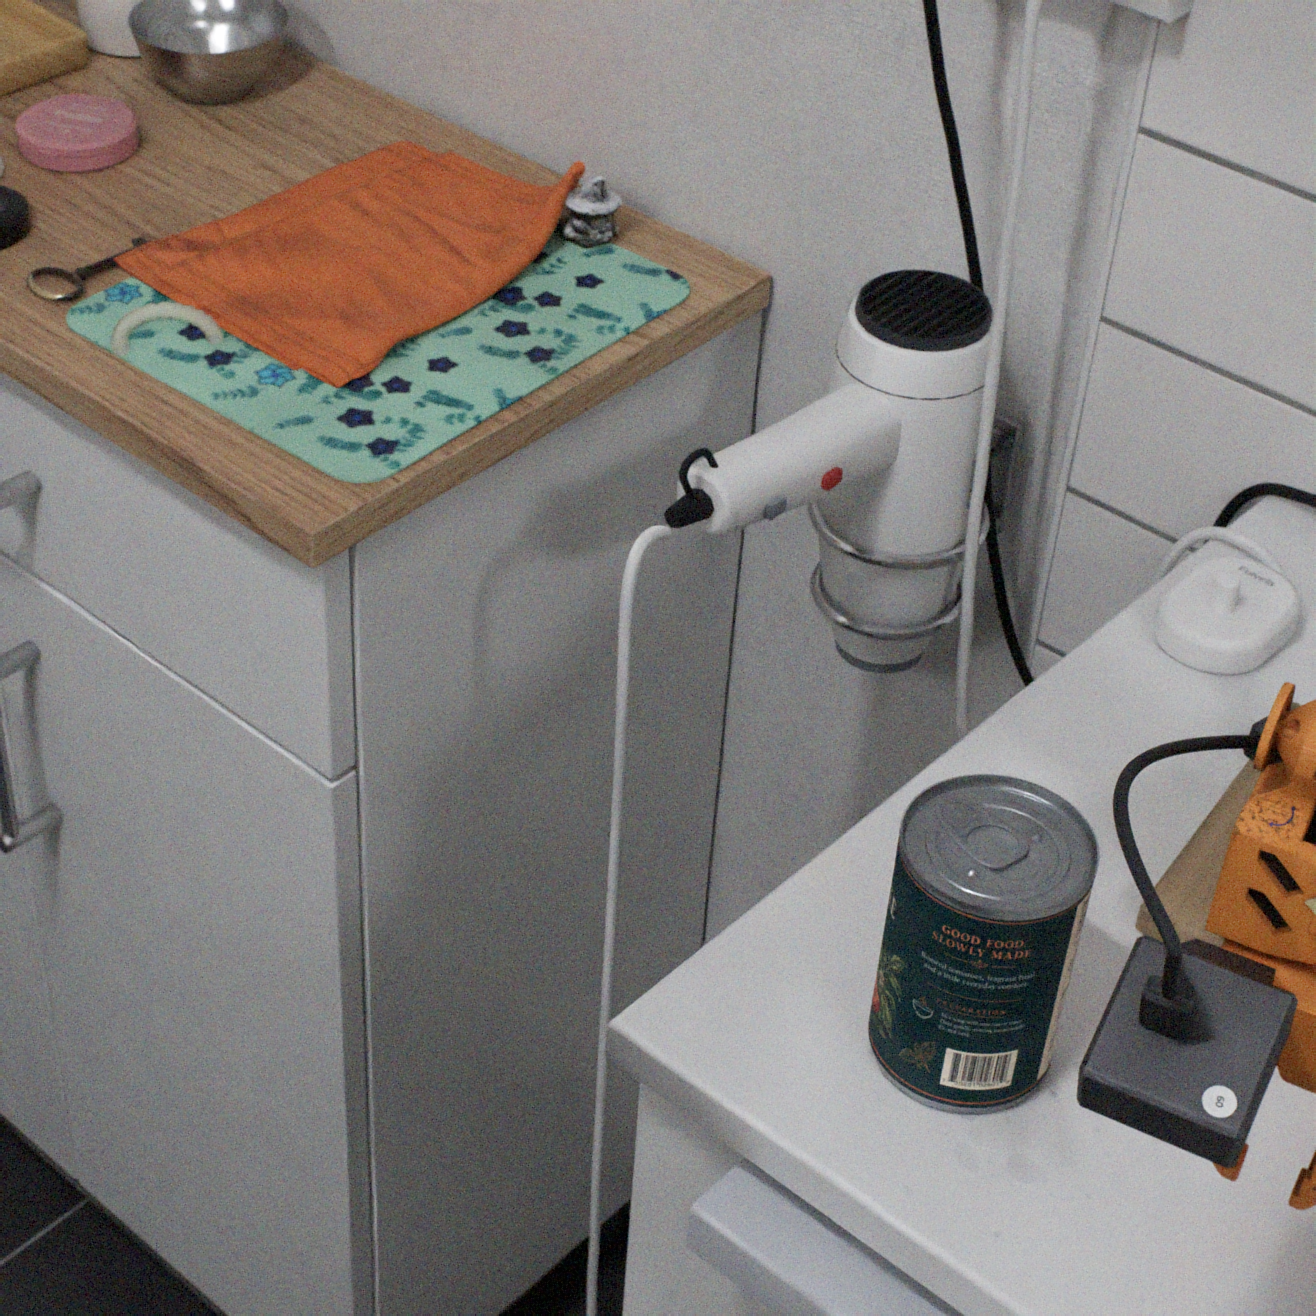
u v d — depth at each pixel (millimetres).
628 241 1331
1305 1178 692
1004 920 778
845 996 883
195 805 1342
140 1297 1791
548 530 1266
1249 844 625
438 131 1425
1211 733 1006
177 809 1360
